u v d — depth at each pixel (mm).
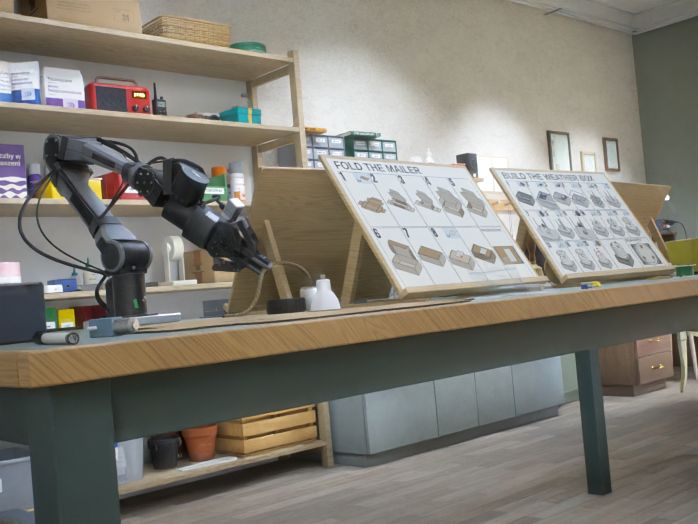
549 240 1863
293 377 989
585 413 2980
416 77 5016
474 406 4214
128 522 3141
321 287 1352
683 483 3014
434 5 5180
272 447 3709
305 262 1816
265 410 958
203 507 3274
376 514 2953
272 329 913
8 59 3386
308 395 1001
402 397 3882
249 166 4139
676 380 5746
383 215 1551
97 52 3498
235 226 1605
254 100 4139
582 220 1993
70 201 1764
